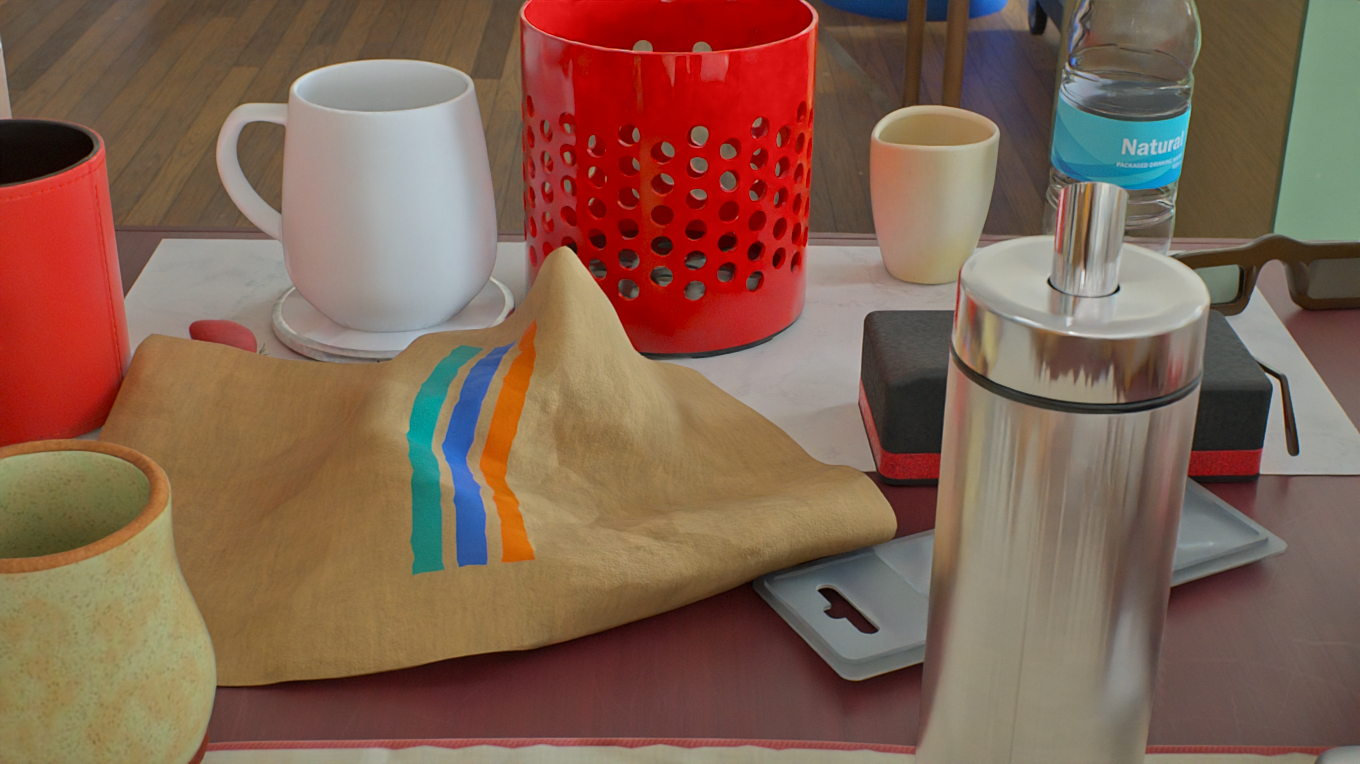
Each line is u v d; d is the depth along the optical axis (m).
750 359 0.771
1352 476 0.693
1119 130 0.800
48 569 0.462
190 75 3.678
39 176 0.722
